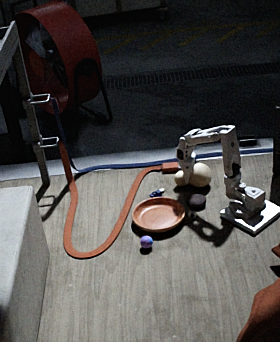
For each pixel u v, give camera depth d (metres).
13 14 3.443
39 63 3.364
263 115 3.314
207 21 4.784
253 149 1.973
